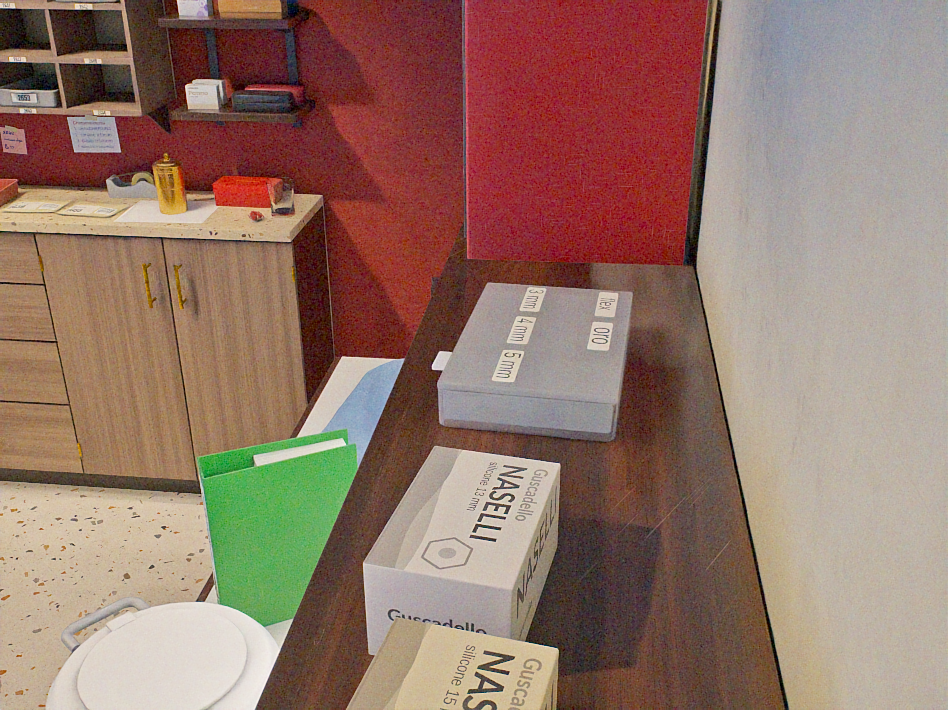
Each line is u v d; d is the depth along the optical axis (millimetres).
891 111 314
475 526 444
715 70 810
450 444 606
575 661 439
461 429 622
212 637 880
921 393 272
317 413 1823
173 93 2897
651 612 468
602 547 513
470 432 619
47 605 2731
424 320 775
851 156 360
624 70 811
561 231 876
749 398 557
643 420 631
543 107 831
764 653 443
